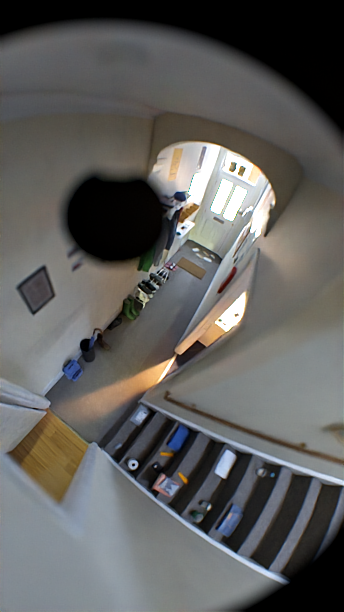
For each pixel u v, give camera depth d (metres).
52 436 2.246
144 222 0.334
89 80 0.229
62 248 1.153
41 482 1.916
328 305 0.253
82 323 2.197
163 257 3.494
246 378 0.679
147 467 1.577
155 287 3.020
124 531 0.498
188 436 1.674
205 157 1.959
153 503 1.141
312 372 0.383
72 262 1.339
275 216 0.825
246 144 0.611
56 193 0.816
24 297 1.121
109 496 0.808
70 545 0.286
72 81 0.229
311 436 0.504
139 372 2.710
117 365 2.763
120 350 2.880
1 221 0.686
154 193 0.321
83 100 0.441
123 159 0.967
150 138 0.963
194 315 3.120
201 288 3.557
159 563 0.337
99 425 2.340
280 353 0.465
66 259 1.260
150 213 0.328
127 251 0.384
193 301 3.378
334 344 0.277
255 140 0.549
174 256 4.029
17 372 1.596
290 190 0.622
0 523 0.230
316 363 0.356
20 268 0.969
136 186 0.303
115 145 0.826
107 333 3.021
